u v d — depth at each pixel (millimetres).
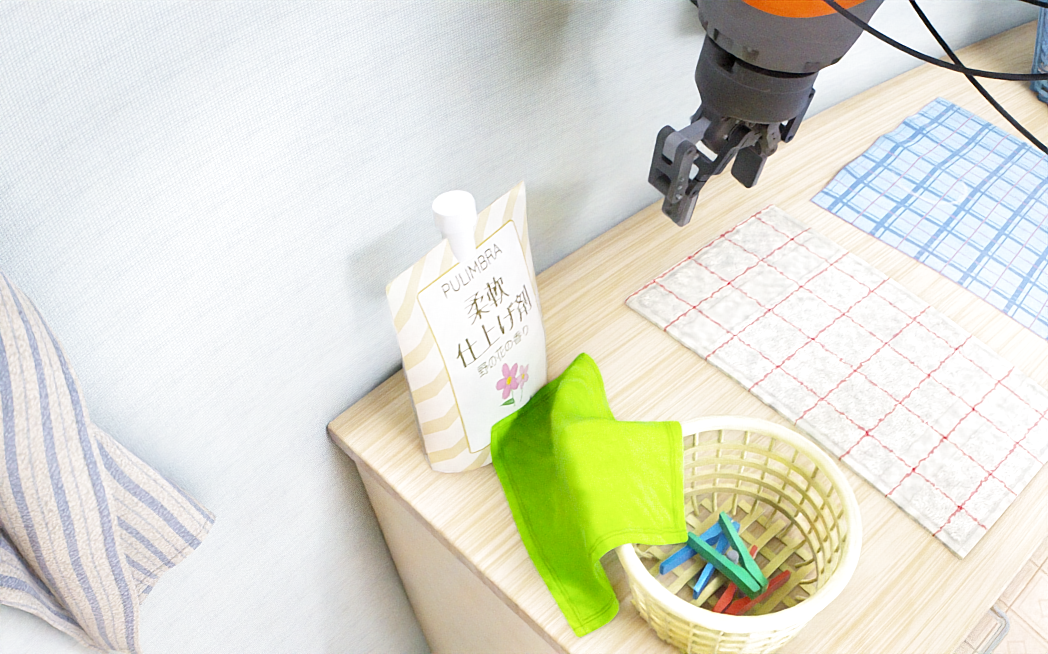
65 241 420
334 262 612
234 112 448
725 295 785
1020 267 826
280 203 533
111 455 533
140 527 599
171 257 495
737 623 562
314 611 913
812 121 917
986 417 736
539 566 676
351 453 729
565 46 603
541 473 707
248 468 697
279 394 667
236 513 721
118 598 581
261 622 852
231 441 660
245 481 704
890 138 902
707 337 763
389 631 1062
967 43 1042
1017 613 1610
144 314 510
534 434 715
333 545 863
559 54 606
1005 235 846
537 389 706
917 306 787
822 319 775
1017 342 781
